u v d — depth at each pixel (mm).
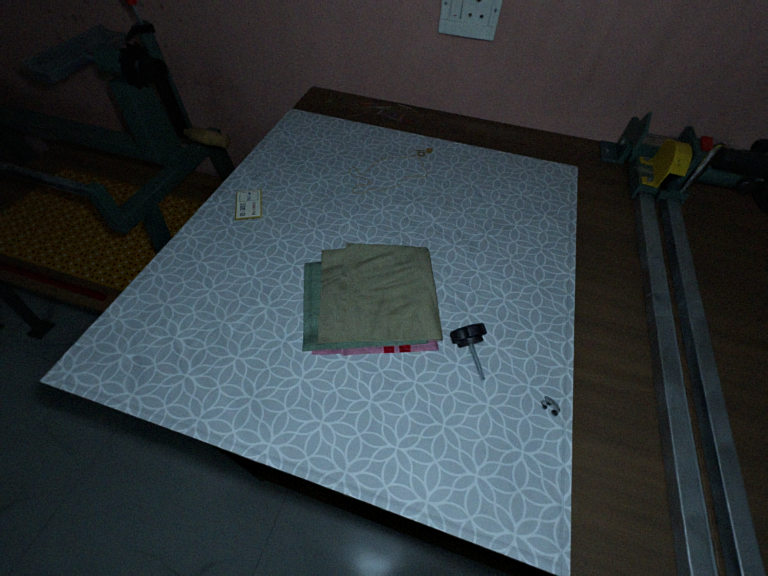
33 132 848
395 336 464
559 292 524
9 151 1461
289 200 621
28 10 941
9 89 1187
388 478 379
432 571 1027
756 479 390
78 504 1098
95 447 1189
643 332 491
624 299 521
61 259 989
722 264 565
